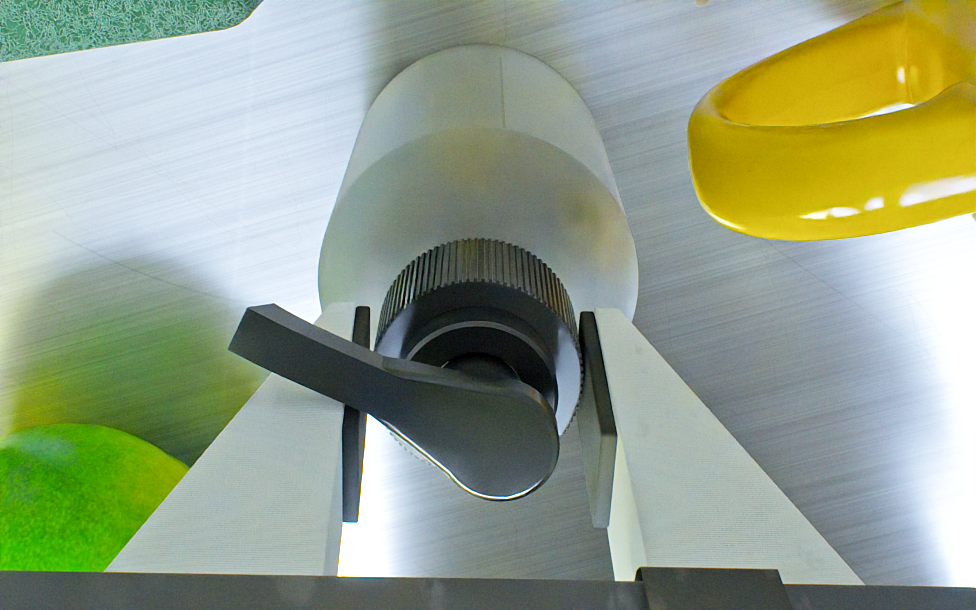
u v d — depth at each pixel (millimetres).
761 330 319
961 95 206
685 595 114
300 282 315
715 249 312
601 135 304
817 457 329
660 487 164
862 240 311
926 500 333
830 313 317
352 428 175
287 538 153
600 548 338
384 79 300
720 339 320
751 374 322
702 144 218
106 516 276
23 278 315
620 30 296
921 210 205
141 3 263
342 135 304
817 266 314
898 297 316
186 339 320
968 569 339
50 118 303
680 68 299
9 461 283
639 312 317
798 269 314
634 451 171
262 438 170
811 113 254
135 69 299
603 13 295
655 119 302
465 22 296
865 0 294
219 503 158
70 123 303
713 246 312
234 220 311
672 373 188
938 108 203
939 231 311
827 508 334
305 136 304
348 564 340
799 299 316
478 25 296
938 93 210
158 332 320
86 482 279
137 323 319
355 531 337
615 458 178
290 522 155
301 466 165
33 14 264
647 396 182
